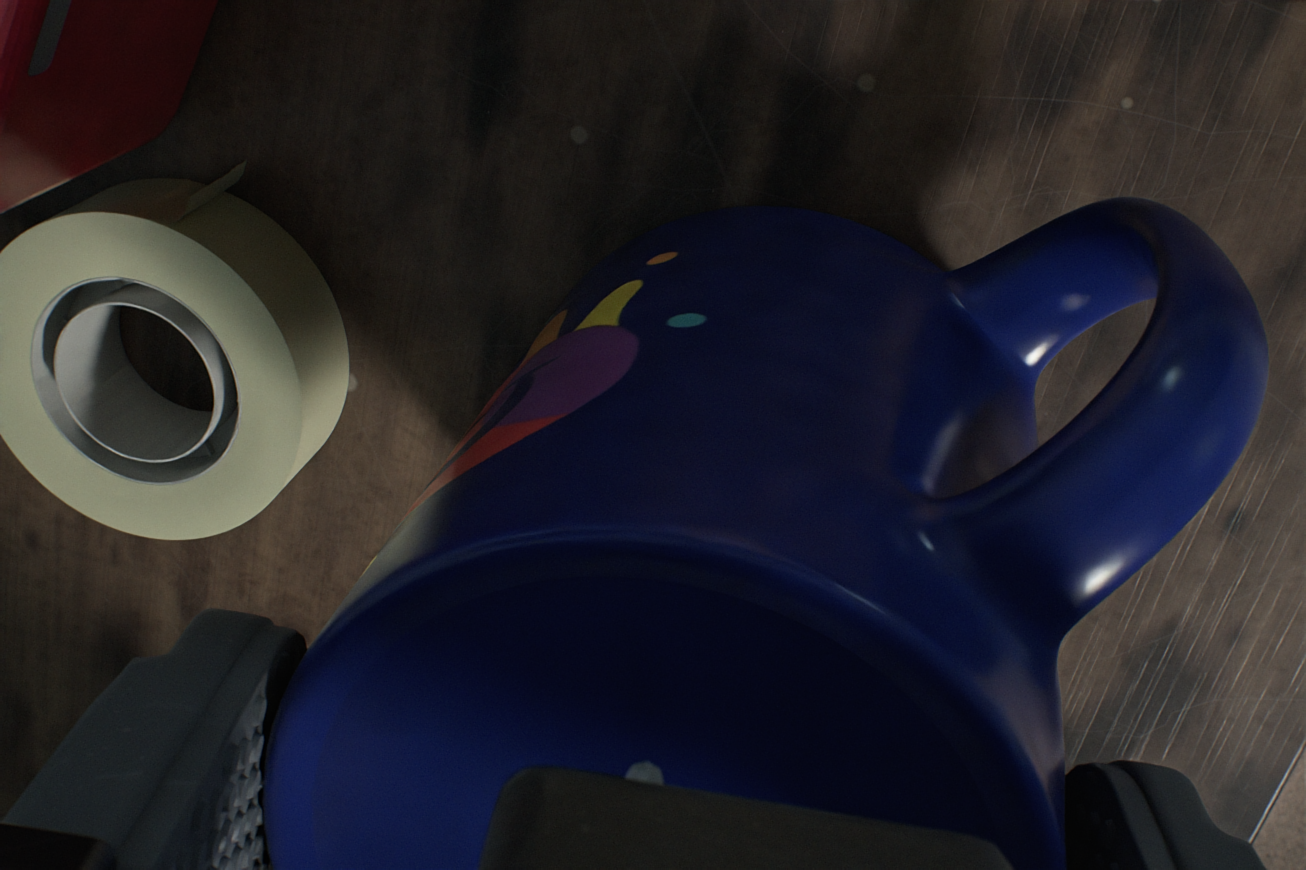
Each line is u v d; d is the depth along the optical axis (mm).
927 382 175
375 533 255
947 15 202
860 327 179
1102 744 246
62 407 237
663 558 129
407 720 143
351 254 234
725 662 133
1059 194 210
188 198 226
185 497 236
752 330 171
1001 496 137
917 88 207
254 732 144
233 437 229
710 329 171
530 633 136
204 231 220
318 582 262
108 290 233
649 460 140
